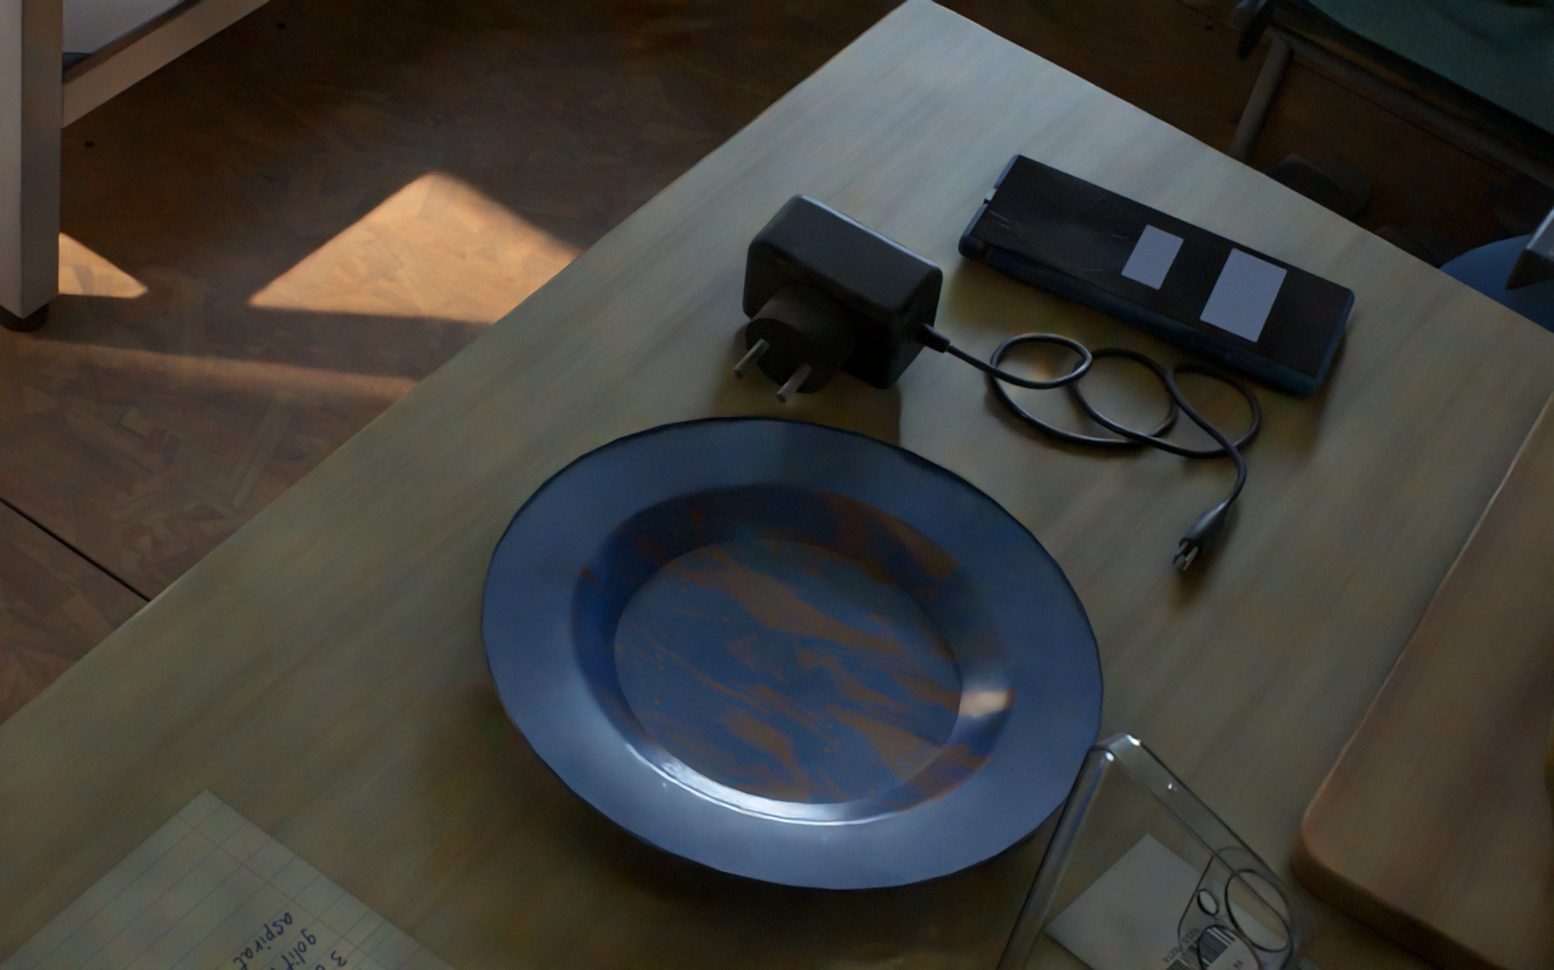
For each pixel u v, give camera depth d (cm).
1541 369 111.9
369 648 90.2
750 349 102.1
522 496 96.3
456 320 212.8
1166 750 93.2
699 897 85.5
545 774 87.8
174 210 216.3
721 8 248.6
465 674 90.2
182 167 220.1
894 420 102.4
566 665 88.9
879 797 88.7
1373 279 114.0
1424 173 250.7
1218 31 261.0
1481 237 245.3
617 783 85.7
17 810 83.0
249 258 213.8
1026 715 90.9
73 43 191.8
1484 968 87.4
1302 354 107.3
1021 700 91.4
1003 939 86.4
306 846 84.1
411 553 93.5
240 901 82.2
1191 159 117.6
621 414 100.1
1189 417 104.8
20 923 80.1
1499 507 102.9
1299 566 100.8
